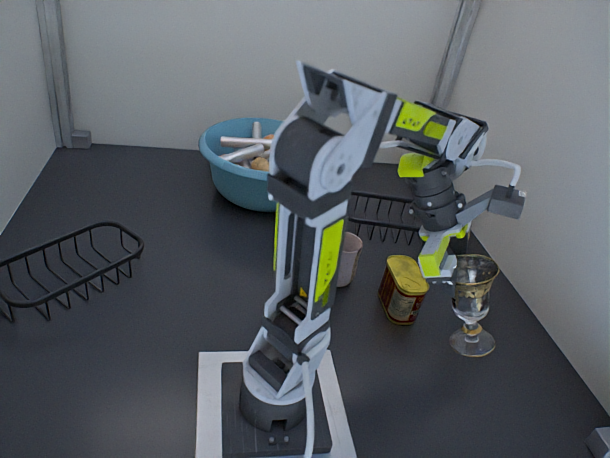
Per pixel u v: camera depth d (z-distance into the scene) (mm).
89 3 1067
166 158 1243
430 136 526
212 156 1003
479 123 633
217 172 1045
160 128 1260
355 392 714
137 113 1228
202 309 810
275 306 575
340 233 480
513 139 1021
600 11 796
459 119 569
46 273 824
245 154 1075
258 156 1126
